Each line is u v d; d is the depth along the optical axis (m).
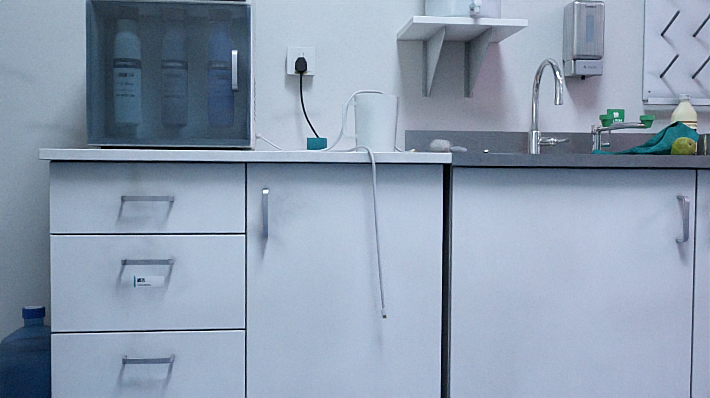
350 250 1.729
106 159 1.621
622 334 1.818
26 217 2.201
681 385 1.843
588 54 2.288
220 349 1.703
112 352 1.674
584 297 1.803
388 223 1.737
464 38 2.274
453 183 1.752
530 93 2.370
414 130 2.312
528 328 1.789
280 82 2.273
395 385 1.756
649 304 1.824
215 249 1.692
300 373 1.727
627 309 1.817
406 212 1.741
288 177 1.705
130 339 1.677
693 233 1.829
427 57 2.305
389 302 1.745
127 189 1.663
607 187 1.798
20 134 2.189
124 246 1.667
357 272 1.733
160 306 1.682
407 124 2.326
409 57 2.318
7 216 2.195
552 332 1.797
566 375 1.806
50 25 2.186
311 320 1.725
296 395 1.728
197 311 1.693
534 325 1.790
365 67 2.303
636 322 1.821
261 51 2.263
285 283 1.714
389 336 1.749
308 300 1.722
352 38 2.294
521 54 2.361
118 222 1.663
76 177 1.648
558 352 1.801
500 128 2.363
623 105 2.408
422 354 1.760
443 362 1.835
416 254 1.748
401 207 1.739
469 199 1.758
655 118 2.424
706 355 1.847
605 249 1.804
